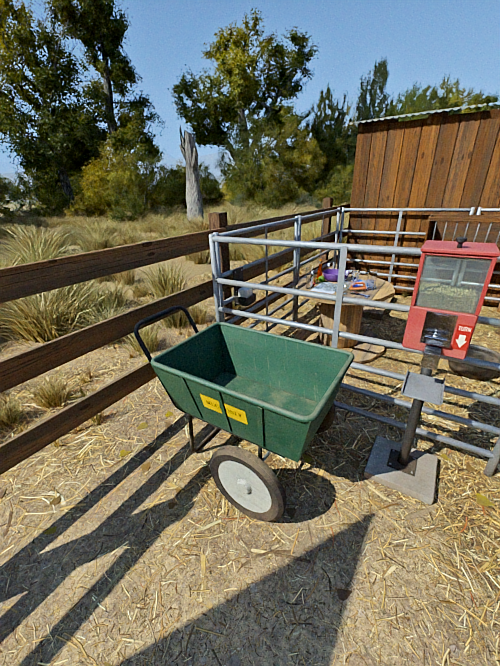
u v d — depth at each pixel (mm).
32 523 1495
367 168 4016
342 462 1767
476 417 2065
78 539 1418
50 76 16912
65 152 18021
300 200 20178
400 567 1269
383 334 3268
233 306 4028
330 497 1569
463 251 1092
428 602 1159
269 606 1166
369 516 1472
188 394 1509
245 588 1221
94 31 22283
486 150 3337
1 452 1370
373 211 4174
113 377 2677
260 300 3111
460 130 3389
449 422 2031
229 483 1470
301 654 1041
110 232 10701
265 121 28002
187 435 2007
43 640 1096
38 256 5439
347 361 1466
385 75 29231
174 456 1850
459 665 1002
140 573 1282
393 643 1058
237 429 1464
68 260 1441
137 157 17602
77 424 1660
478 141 3344
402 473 1627
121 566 1309
